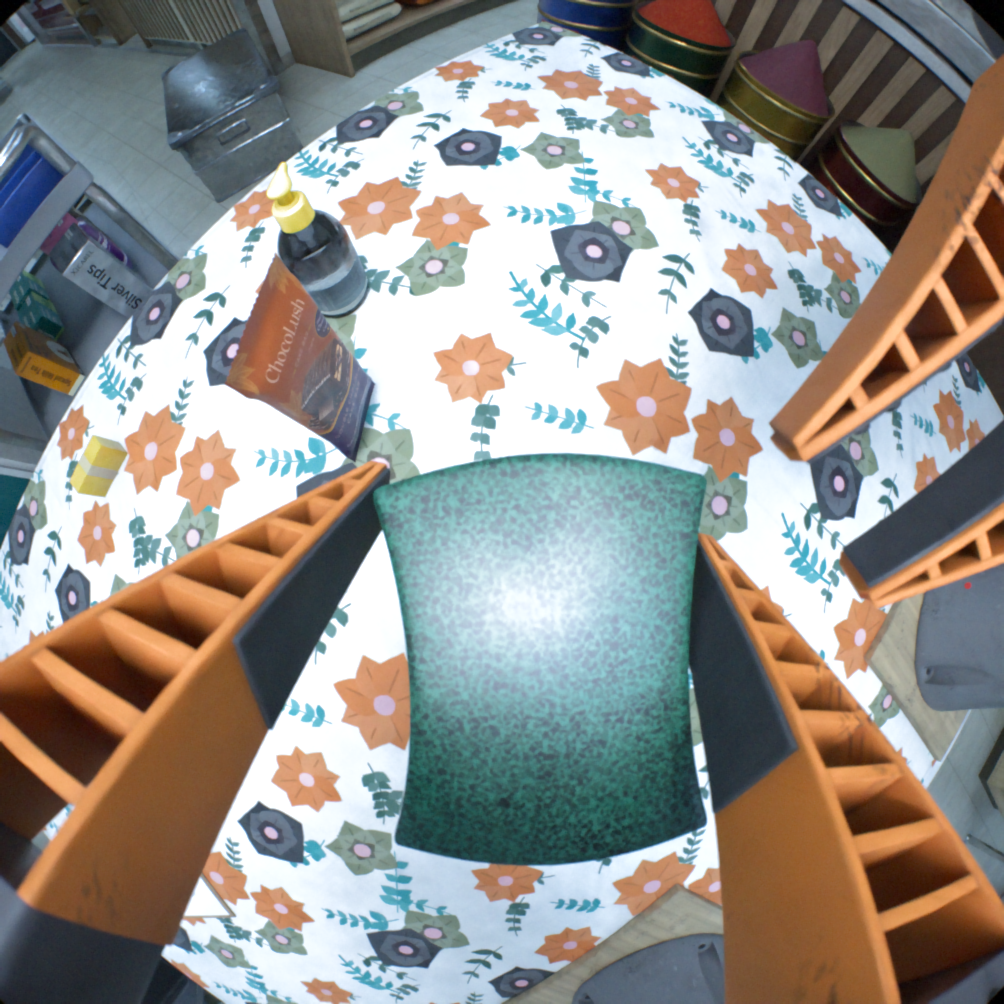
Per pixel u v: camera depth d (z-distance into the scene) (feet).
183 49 4.155
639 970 0.966
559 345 1.255
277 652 0.181
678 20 1.546
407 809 0.247
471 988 1.076
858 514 1.234
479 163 1.310
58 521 1.190
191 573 0.175
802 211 1.332
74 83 4.238
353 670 1.178
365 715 1.168
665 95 1.373
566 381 1.247
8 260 0.843
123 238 1.922
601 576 0.263
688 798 0.238
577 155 1.321
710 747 0.203
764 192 1.332
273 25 3.141
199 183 3.788
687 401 1.249
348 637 1.185
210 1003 2.916
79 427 1.219
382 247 1.276
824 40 1.294
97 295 1.484
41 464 1.205
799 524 1.227
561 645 0.258
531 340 1.255
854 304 1.300
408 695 1.175
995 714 3.406
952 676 1.001
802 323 1.283
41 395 1.835
